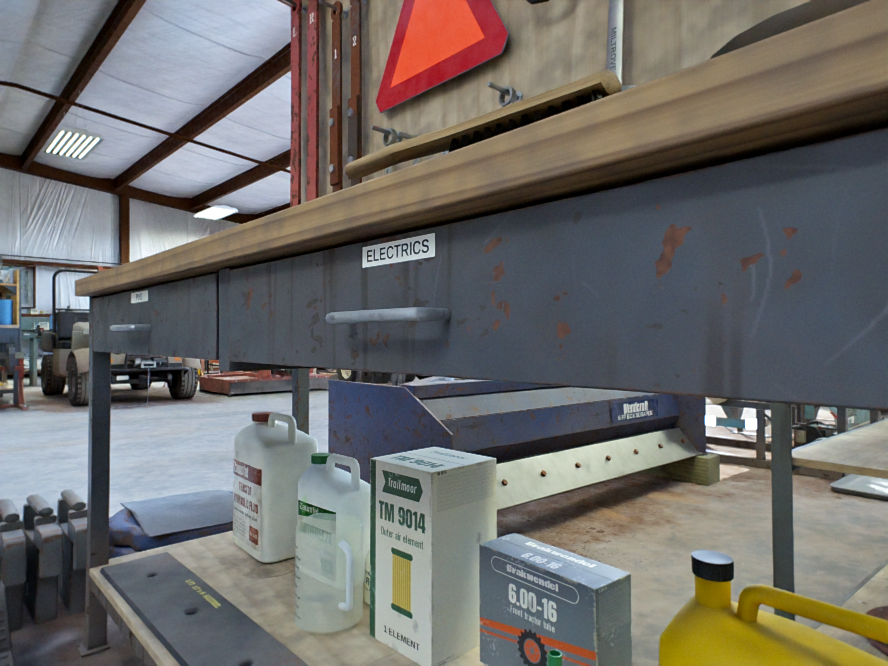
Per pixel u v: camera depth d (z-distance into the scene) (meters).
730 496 2.857
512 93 1.098
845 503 2.763
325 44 1.667
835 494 2.918
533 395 2.506
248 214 14.395
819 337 0.292
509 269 0.442
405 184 0.490
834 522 2.479
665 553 2.101
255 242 0.707
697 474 3.099
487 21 1.163
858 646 1.261
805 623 1.608
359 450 2.340
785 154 0.304
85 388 6.493
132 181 11.701
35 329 11.138
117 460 3.704
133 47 6.983
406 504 1.047
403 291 0.539
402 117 1.404
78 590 1.668
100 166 11.536
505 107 0.451
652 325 0.357
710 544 2.197
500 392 2.394
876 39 0.253
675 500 2.779
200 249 0.843
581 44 1.028
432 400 2.148
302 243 0.640
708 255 0.332
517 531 2.325
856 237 0.281
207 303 0.901
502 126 0.460
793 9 0.316
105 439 1.482
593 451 2.651
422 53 1.311
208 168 11.083
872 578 1.612
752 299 0.315
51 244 11.953
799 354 0.298
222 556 1.527
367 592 1.251
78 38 6.960
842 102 0.263
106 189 12.408
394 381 2.562
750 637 0.636
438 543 1.013
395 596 1.067
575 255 0.398
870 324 0.277
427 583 1.008
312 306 0.664
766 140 0.310
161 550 1.575
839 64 0.262
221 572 1.424
